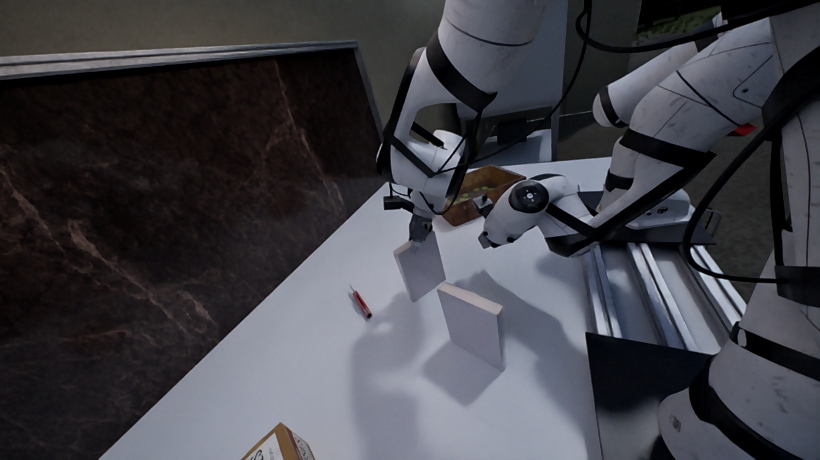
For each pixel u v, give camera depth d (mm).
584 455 393
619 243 730
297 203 1051
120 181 604
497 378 515
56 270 527
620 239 681
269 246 946
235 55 797
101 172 578
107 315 591
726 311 475
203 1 776
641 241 660
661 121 344
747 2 157
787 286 189
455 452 435
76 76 543
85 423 566
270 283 953
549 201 481
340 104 1262
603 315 528
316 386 599
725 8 159
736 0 158
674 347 448
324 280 938
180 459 538
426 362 580
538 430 431
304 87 1068
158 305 671
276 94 956
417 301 740
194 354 745
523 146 3395
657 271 581
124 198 611
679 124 331
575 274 679
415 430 476
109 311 594
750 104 292
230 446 535
